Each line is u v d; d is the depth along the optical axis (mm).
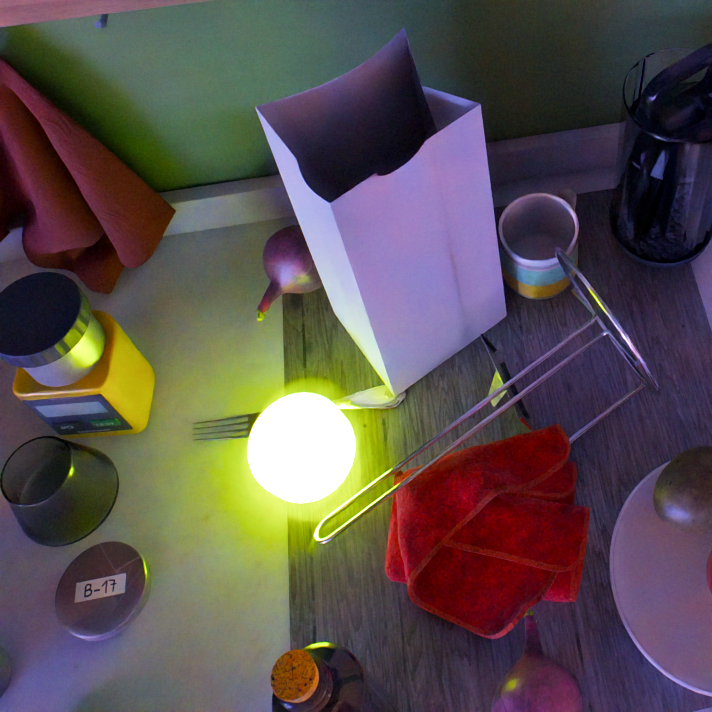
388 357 902
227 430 940
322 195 878
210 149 1005
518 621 812
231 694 811
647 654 811
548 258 965
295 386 971
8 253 1043
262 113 761
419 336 916
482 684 816
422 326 908
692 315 1025
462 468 889
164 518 895
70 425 898
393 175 733
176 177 1030
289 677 559
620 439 944
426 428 948
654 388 866
